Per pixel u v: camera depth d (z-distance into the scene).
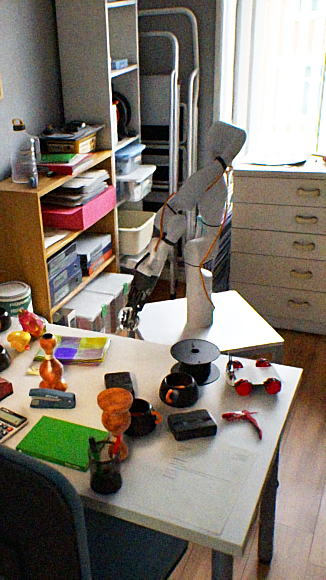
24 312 2.237
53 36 3.270
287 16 3.472
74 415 1.820
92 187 3.237
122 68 3.412
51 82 3.312
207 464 1.590
